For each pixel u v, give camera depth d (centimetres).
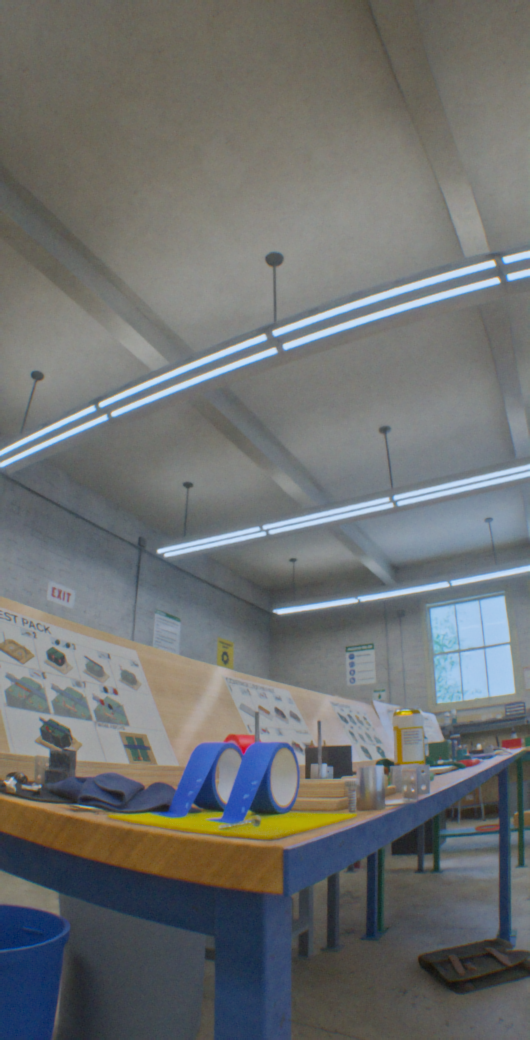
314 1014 132.8
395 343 374.4
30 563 478.2
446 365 393.6
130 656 116.2
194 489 576.8
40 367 391.8
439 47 181.6
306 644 830.4
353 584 831.1
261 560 768.2
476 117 210.3
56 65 187.3
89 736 87.2
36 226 261.9
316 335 270.8
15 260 294.7
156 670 121.5
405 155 236.6
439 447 499.6
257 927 30.6
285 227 285.7
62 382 410.2
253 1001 28.1
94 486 568.9
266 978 28.7
